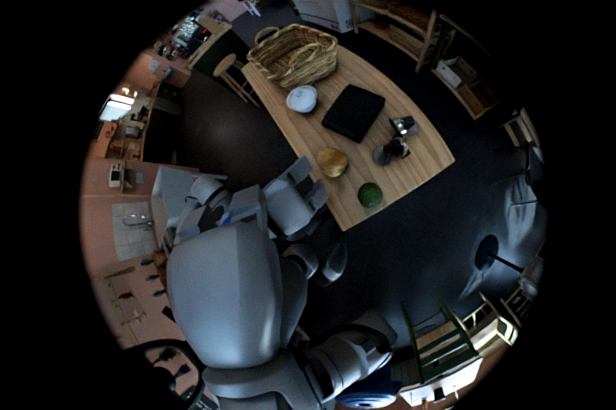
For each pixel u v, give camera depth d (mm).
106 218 371
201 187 239
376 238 1117
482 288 745
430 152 302
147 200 872
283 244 550
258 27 1289
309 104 337
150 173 963
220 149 1579
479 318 712
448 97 737
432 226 959
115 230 448
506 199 615
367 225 1132
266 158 1362
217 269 60
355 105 321
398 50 789
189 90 2028
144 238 731
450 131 806
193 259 62
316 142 398
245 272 62
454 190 865
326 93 372
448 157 284
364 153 361
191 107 1911
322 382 80
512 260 564
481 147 693
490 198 713
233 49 708
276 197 191
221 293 54
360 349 96
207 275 58
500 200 656
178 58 1573
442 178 896
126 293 341
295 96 330
